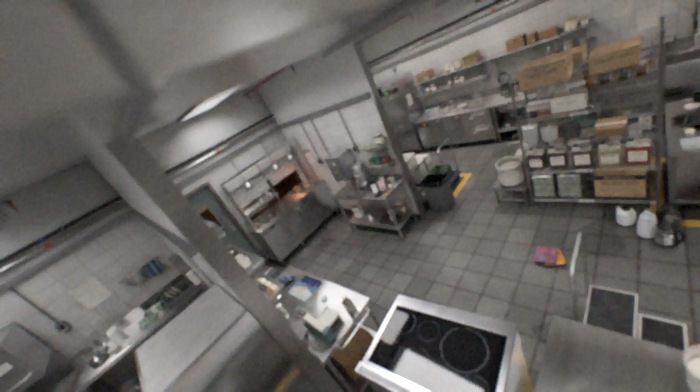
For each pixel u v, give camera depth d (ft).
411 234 14.871
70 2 1.099
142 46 1.299
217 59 1.526
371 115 13.456
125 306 13.821
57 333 12.250
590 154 10.156
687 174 9.796
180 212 4.658
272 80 16.687
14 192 11.365
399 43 21.731
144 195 4.855
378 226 15.487
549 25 15.737
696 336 6.716
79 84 1.158
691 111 9.383
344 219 19.672
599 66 8.778
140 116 1.547
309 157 19.141
